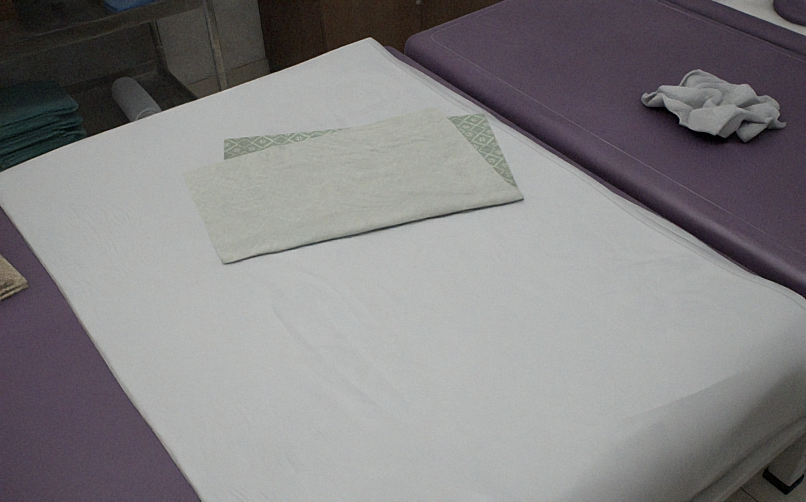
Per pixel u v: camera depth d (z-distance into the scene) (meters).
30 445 0.674
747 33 1.223
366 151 0.975
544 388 0.704
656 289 0.793
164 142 0.996
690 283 0.797
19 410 0.701
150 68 2.165
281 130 1.017
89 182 0.936
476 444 0.661
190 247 0.851
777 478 1.400
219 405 0.696
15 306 0.794
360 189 0.919
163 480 0.646
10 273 0.818
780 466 1.383
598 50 1.164
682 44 1.171
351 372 0.721
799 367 0.747
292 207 0.894
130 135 0.999
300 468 0.647
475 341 0.746
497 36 1.202
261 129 1.019
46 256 0.845
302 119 1.035
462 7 2.300
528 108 1.056
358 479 0.638
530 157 0.963
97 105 2.049
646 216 0.877
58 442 0.676
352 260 0.832
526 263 0.825
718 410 0.700
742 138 0.975
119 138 0.994
